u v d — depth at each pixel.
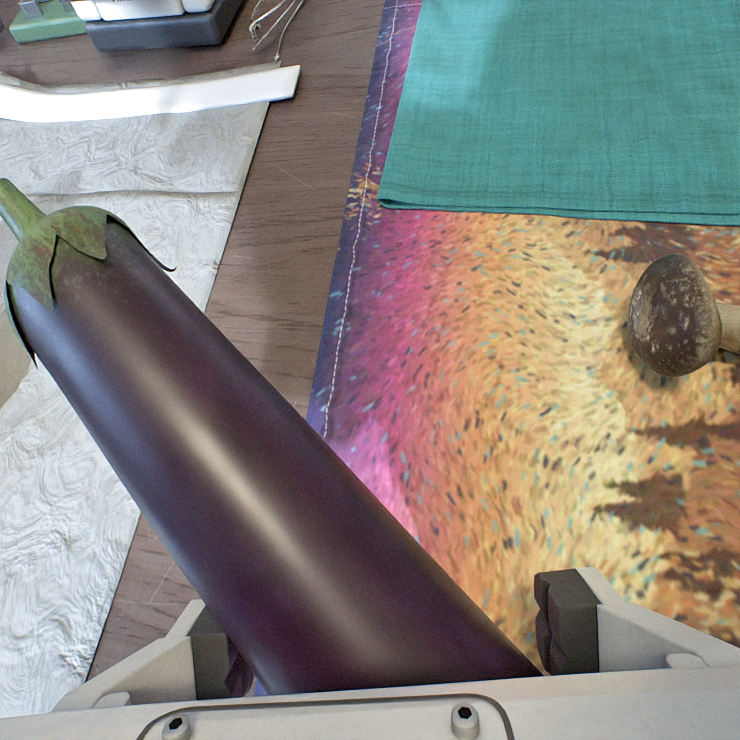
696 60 0.246
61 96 0.358
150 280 0.107
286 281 0.239
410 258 0.228
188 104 0.323
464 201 0.236
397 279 0.224
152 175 0.296
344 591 0.093
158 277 0.110
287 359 0.218
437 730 0.060
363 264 0.232
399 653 0.091
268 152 0.288
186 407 0.097
